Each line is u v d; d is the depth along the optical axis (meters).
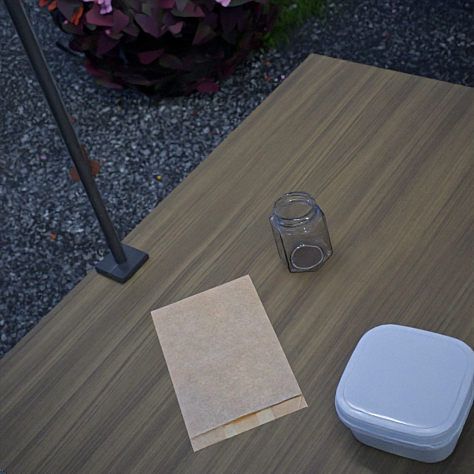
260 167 1.540
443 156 1.462
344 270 1.324
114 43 2.991
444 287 1.261
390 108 1.584
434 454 1.051
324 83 1.682
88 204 2.987
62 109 1.243
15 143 3.347
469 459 1.063
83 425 1.219
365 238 1.363
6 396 1.285
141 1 2.856
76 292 1.411
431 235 1.339
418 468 1.068
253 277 1.353
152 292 1.375
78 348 1.323
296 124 1.608
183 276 1.386
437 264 1.295
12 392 1.288
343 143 1.540
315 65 1.732
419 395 1.057
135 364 1.277
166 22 2.890
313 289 1.310
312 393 1.177
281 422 1.155
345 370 1.109
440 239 1.329
